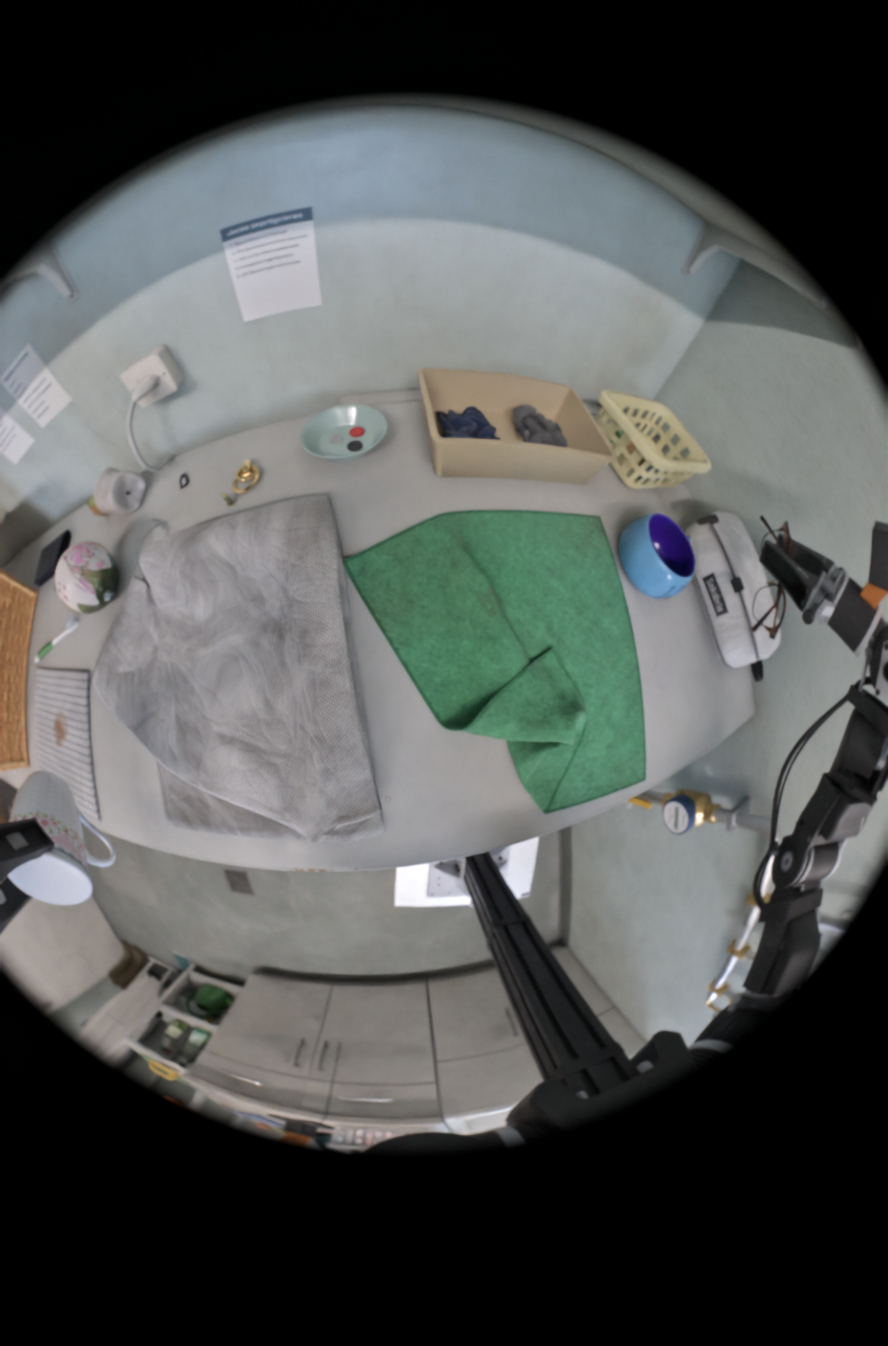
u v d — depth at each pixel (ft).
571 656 0.933
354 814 0.716
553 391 1.076
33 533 1.117
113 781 0.760
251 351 0.869
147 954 1.988
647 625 0.976
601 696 0.897
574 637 0.950
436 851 0.776
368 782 0.731
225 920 2.693
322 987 2.152
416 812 0.811
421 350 1.054
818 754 0.380
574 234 0.341
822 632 0.450
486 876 1.448
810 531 0.454
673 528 0.900
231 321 0.682
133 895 2.522
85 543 0.743
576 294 0.658
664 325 0.645
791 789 0.496
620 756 0.842
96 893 2.280
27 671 0.835
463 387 1.101
